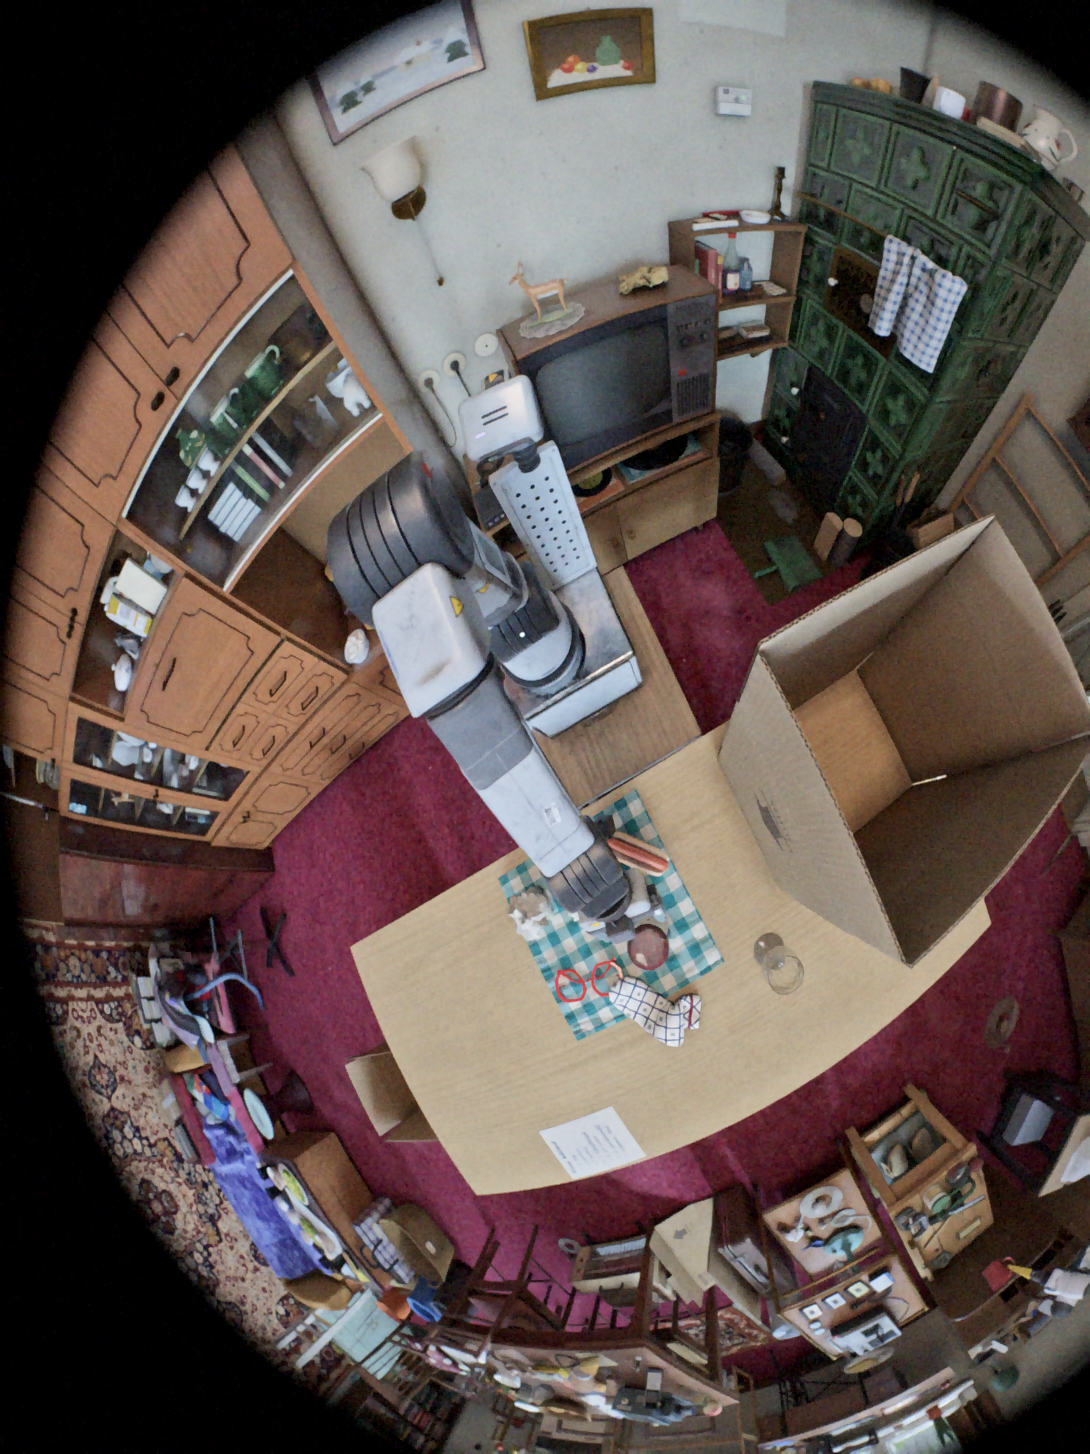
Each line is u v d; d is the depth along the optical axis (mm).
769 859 687
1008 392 897
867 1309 451
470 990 705
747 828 762
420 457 200
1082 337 452
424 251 483
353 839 1521
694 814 770
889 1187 798
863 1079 1268
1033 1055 1183
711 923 729
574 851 360
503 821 310
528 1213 1130
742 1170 1198
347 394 525
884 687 733
